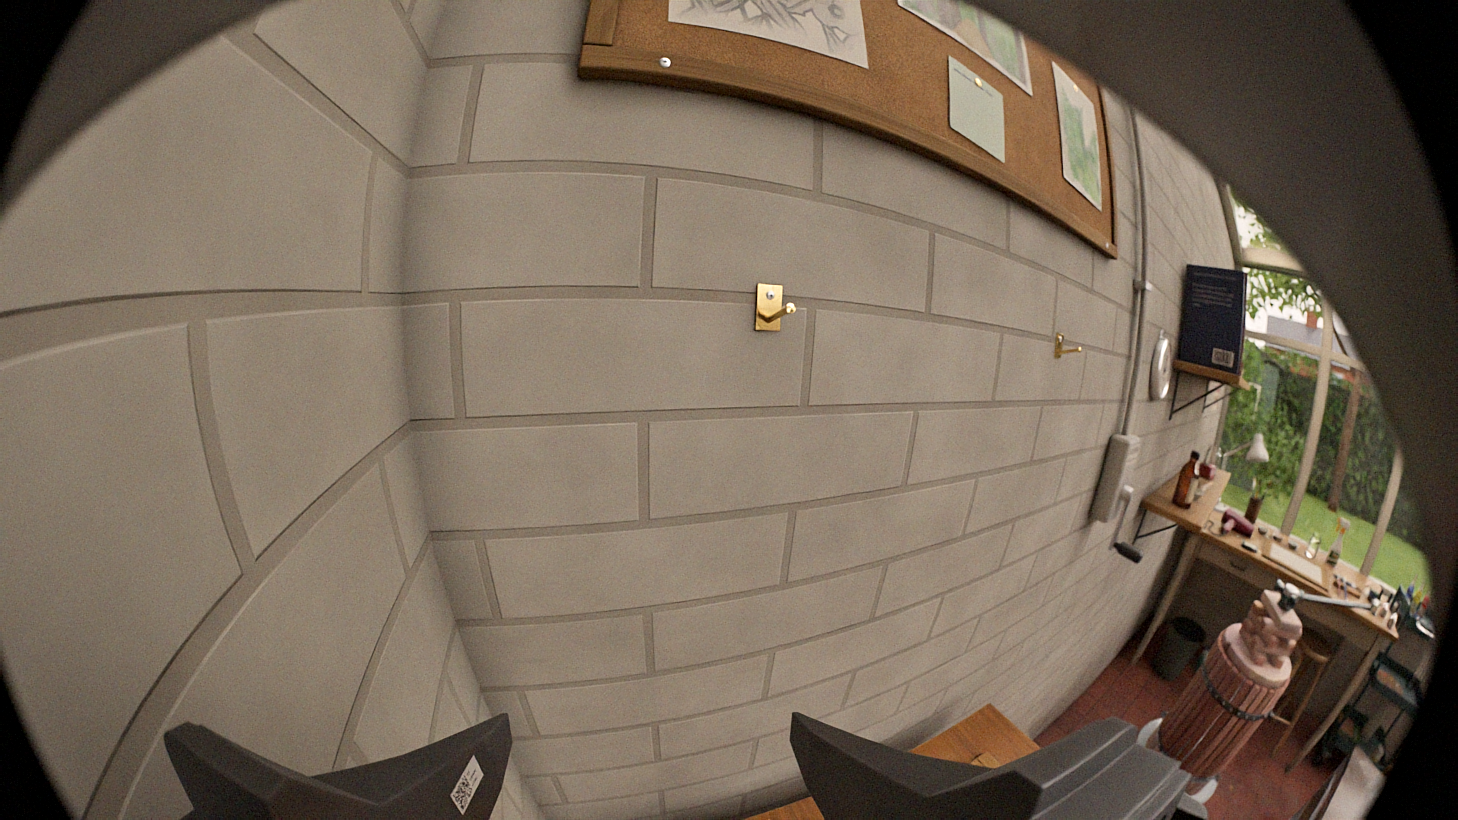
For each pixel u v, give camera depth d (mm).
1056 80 297
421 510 224
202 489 52
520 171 201
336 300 125
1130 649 1353
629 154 218
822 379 298
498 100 183
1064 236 364
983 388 362
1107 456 522
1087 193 350
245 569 65
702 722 359
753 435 292
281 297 87
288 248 87
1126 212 417
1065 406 433
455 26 155
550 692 294
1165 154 468
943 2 233
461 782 57
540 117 195
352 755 86
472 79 173
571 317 234
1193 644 975
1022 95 287
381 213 155
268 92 51
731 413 282
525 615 271
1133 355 502
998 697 651
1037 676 729
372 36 92
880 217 281
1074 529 544
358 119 109
